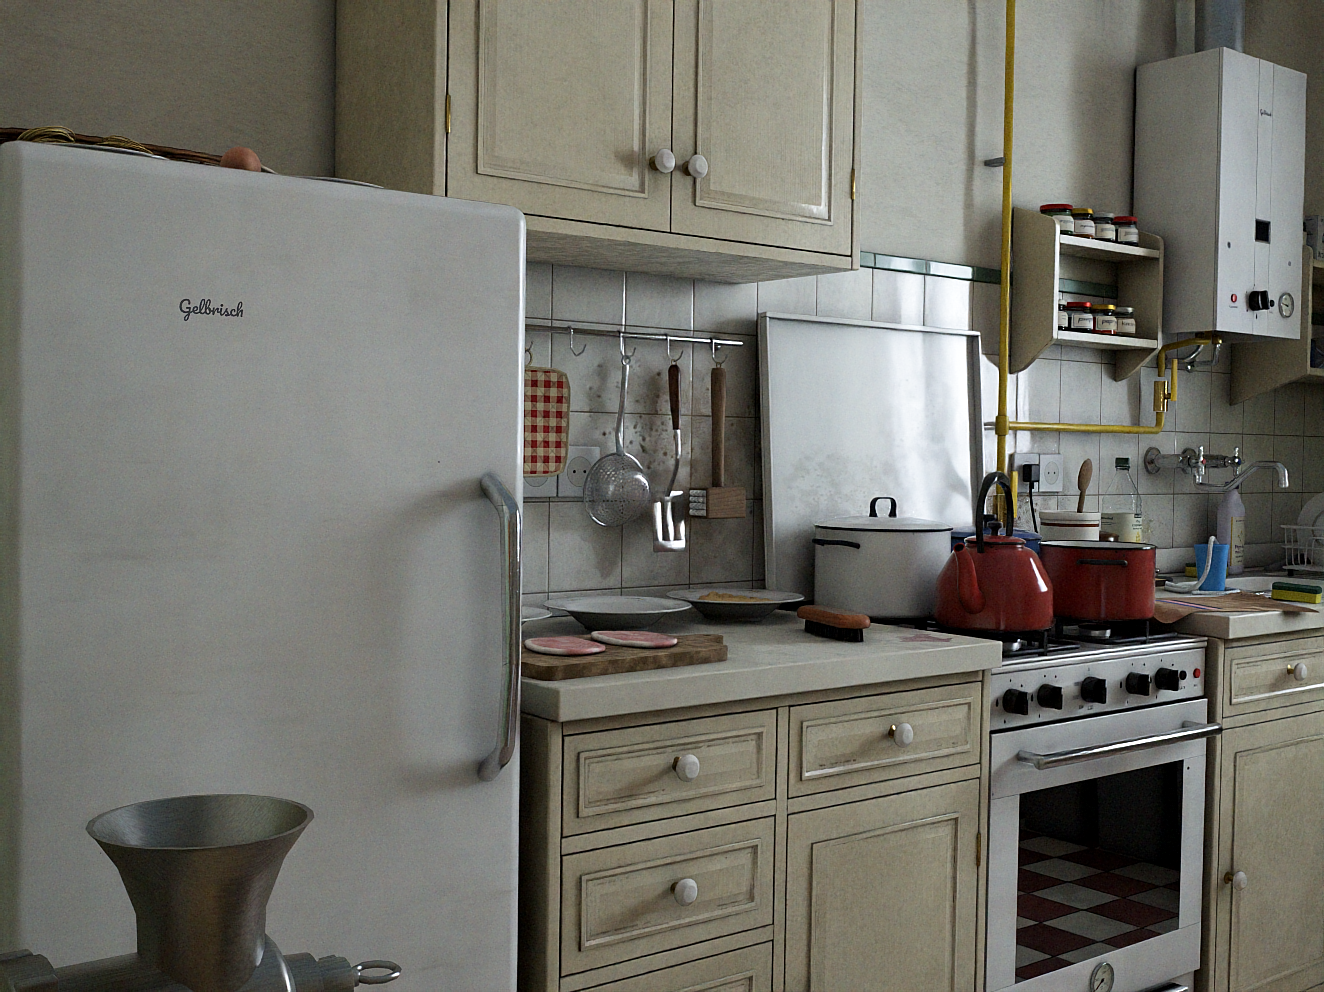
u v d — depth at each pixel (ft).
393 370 5.174
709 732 6.147
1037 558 7.830
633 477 8.285
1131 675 8.040
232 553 4.834
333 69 7.111
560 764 5.683
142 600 4.656
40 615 4.466
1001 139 10.187
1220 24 10.992
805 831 6.511
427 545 5.281
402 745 5.245
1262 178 10.875
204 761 4.798
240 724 4.870
